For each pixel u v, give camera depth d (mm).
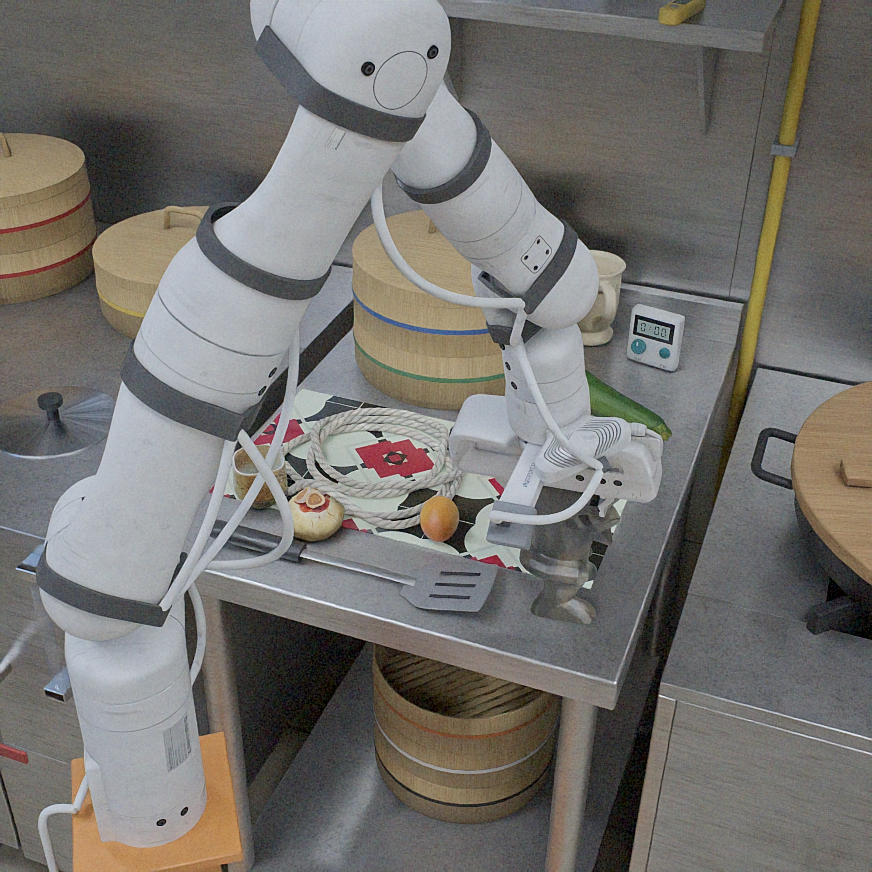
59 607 839
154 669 910
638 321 1685
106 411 1587
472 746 1674
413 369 1581
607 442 1032
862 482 1360
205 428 765
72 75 1976
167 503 803
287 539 854
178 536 825
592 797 1820
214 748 1099
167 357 748
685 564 2051
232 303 724
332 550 1361
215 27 1835
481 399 1132
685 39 1392
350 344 1755
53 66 1980
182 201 2029
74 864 993
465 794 1730
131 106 1966
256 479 880
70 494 881
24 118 2058
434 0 655
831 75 1551
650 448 1073
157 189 2035
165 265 1705
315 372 1687
